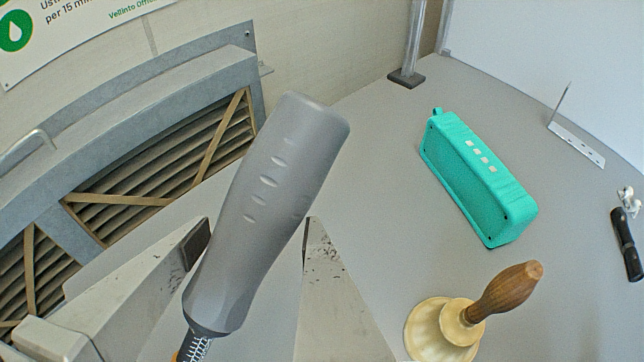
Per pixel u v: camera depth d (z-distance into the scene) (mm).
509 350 239
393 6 753
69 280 278
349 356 59
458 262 309
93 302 70
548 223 339
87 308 67
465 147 328
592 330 235
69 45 278
